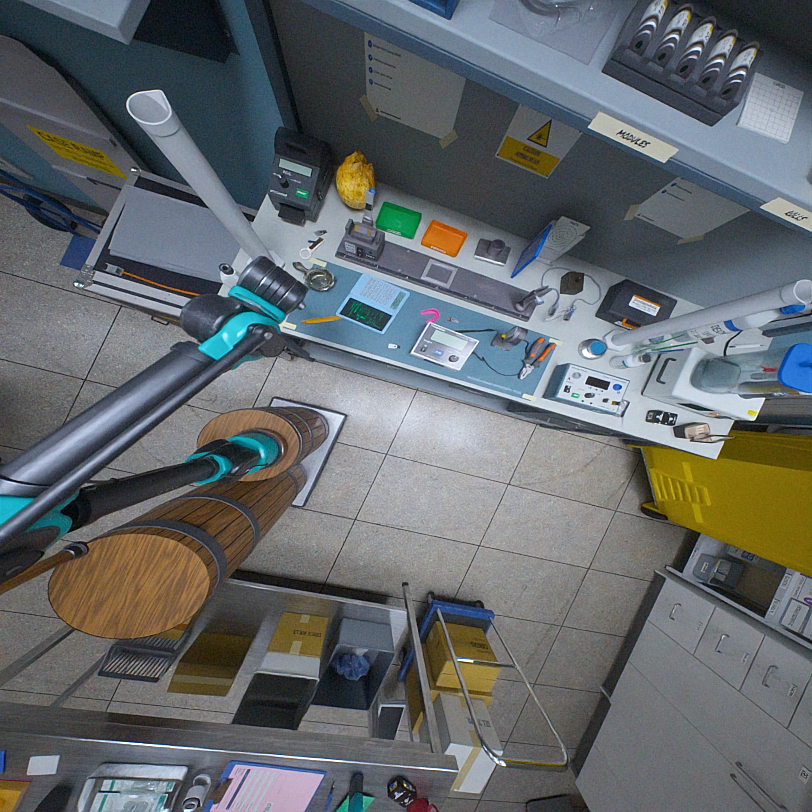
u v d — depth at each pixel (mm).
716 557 1793
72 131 788
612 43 306
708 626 1569
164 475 420
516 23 290
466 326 751
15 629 1444
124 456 1468
